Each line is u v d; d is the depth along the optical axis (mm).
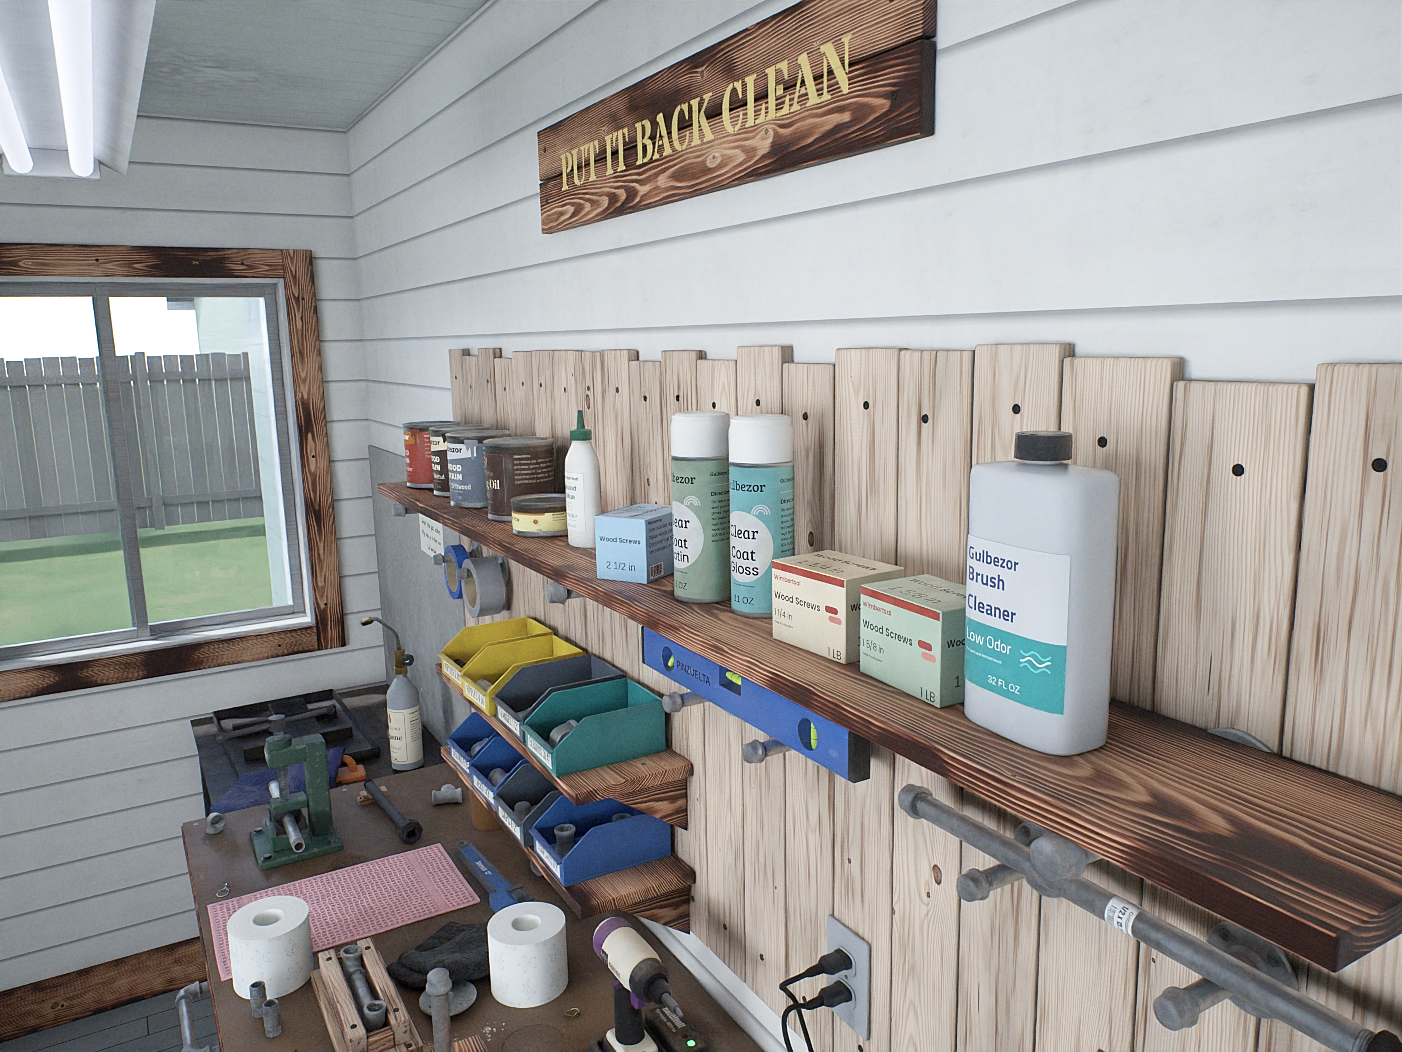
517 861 1846
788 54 1049
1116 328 767
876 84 940
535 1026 1401
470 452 1712
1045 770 653
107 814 2772
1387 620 606
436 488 1874
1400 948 620
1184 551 716
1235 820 582
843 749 995
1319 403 627
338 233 2861
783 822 1213
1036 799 620
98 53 930
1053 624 658
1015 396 834
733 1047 1351
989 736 710
